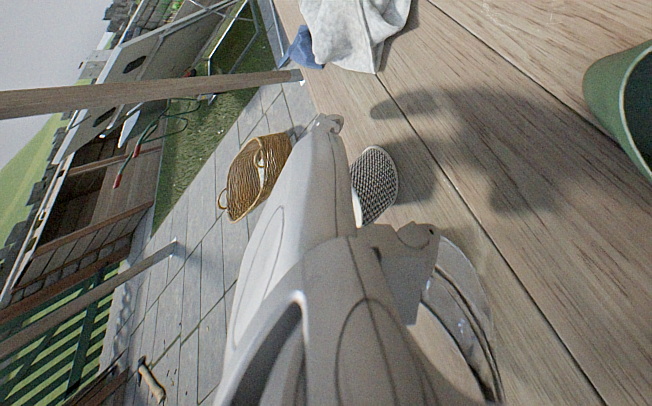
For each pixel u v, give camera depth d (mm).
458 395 51
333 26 264
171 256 1904
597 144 138
